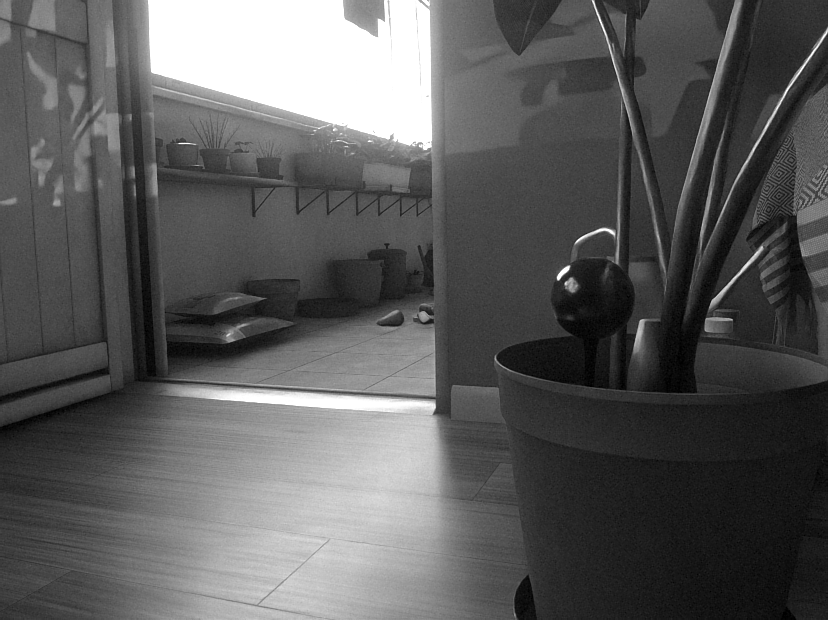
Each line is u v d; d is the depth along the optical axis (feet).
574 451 2.030
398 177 14.662
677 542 1.958
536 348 2.754
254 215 10.834
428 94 18.721
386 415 5.460
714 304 3.793
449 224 5.200
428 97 18.726
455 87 5.073
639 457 1.917
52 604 2.742
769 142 1.737
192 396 6.177
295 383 6.651
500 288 5.127
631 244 4.795
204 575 2.966
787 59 4.363
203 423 5.324
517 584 2.846
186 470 4.281
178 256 9.223
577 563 2.120
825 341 3.880
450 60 5.063
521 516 2.385
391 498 3.784
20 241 5.266
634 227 4.776
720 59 2.130
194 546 3.243
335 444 4.750
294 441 4.834
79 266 5.828
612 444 1.944
